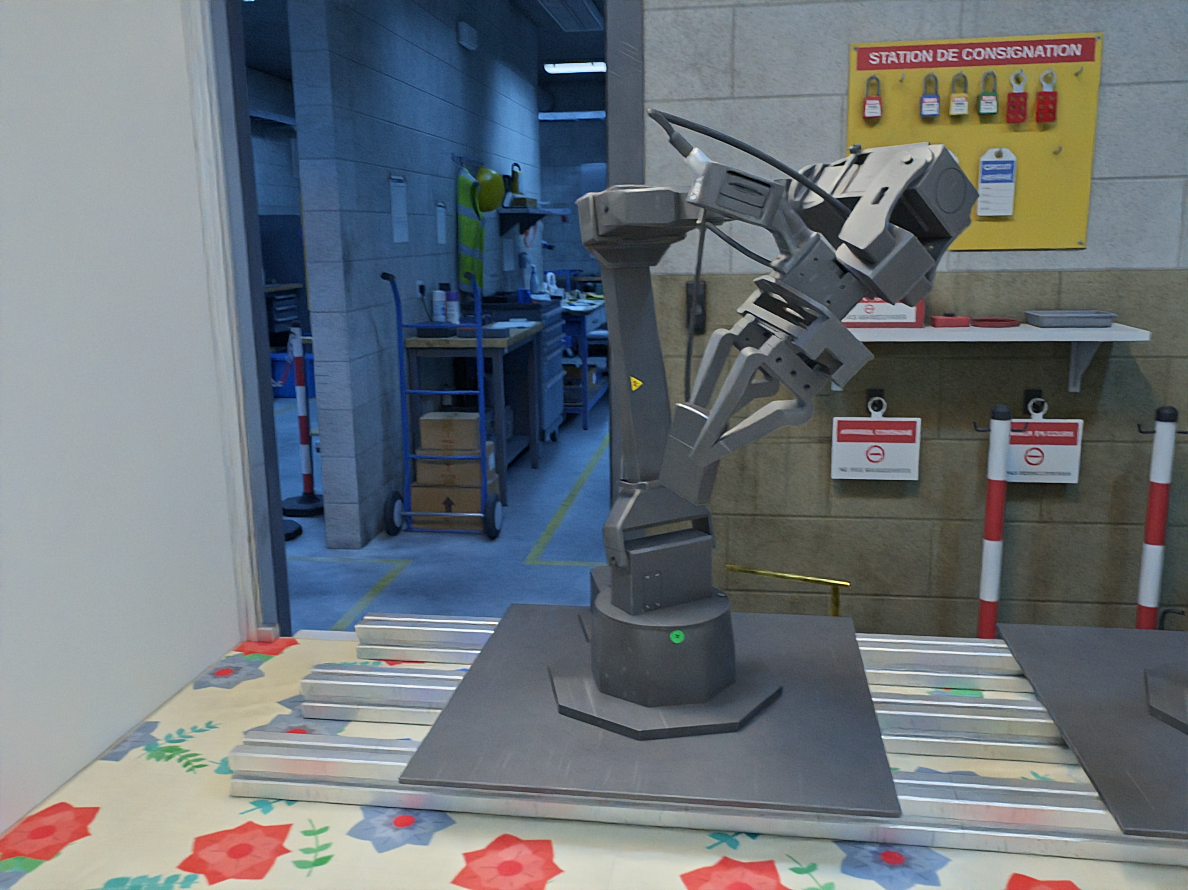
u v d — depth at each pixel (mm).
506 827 801
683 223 809
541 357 5712
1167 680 917
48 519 851
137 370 970
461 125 5740
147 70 980
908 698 921
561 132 10743
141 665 985
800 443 2485
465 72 5810
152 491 998
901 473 2418
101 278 915
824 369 578
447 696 958
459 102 5694
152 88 988
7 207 799
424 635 1104
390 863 758
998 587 2307
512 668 983
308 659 1125
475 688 941
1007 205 2284
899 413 2438
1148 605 2262
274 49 8576
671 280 2448
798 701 905
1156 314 2314
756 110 2343
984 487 2446
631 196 809
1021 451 2369
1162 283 2299
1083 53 2219
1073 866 743
